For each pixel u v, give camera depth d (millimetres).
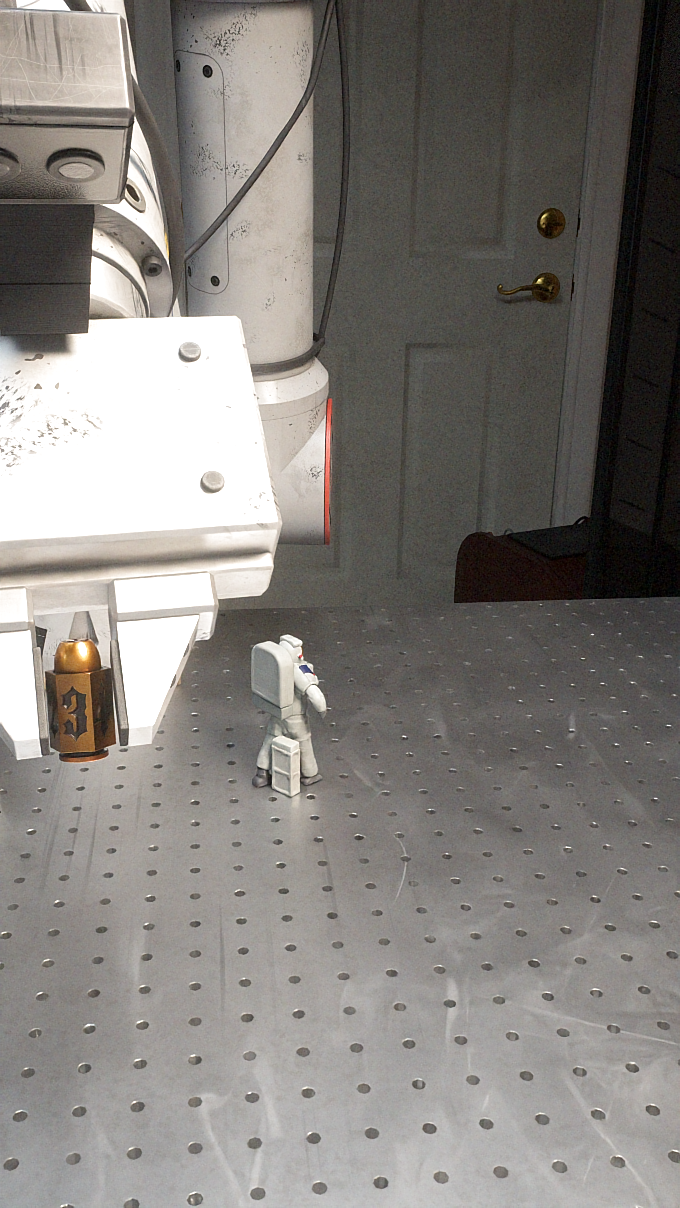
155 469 287
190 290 794
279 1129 484
